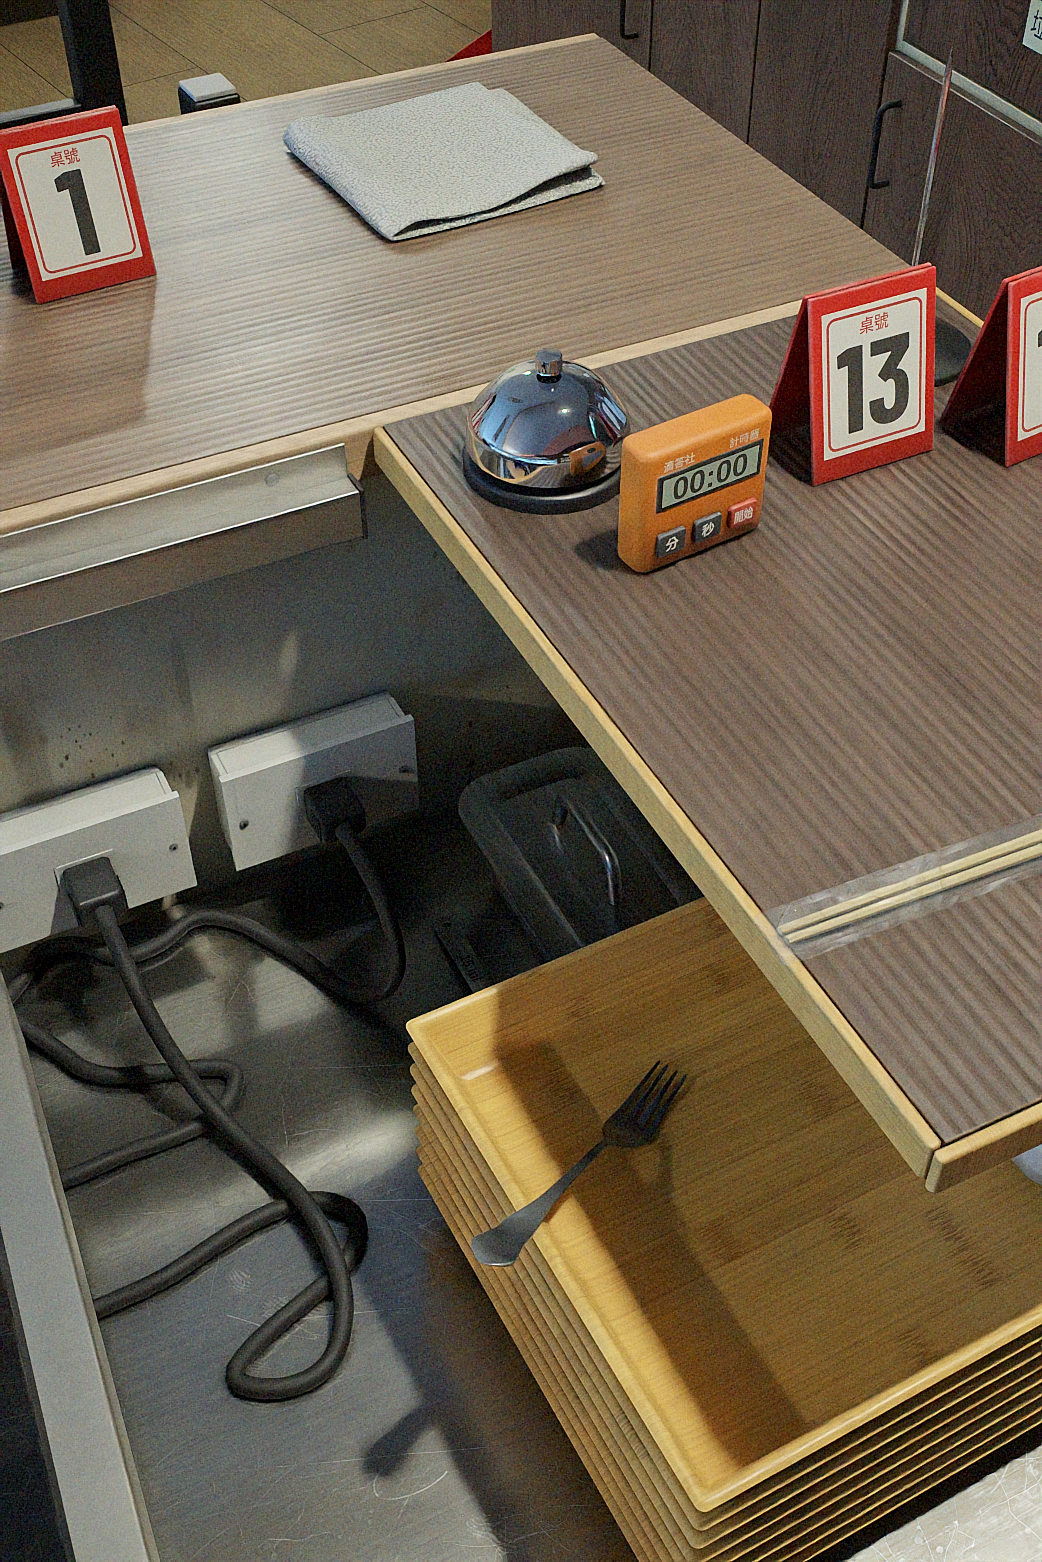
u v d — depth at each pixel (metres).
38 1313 0.738
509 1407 0.836
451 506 0.811
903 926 0.623
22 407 0.875
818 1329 0.728
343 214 1.025
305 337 0.923
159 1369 0.851
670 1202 0.773
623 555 0.774
